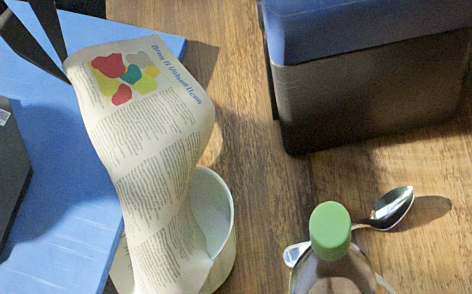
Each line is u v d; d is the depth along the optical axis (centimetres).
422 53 79.6
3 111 86.5
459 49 80.3
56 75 72.8
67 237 81.6
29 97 88.3
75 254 80.8
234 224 84.8
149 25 95.2
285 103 80.8
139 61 77.9
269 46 76.0
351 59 77.9
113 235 81.6
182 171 74.9
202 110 77.7
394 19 75.5
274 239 84.1
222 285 82.2
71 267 80.3
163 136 74.3
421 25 76.7
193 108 77.3
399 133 89.0
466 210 85.3
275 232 84.4
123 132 72.9
